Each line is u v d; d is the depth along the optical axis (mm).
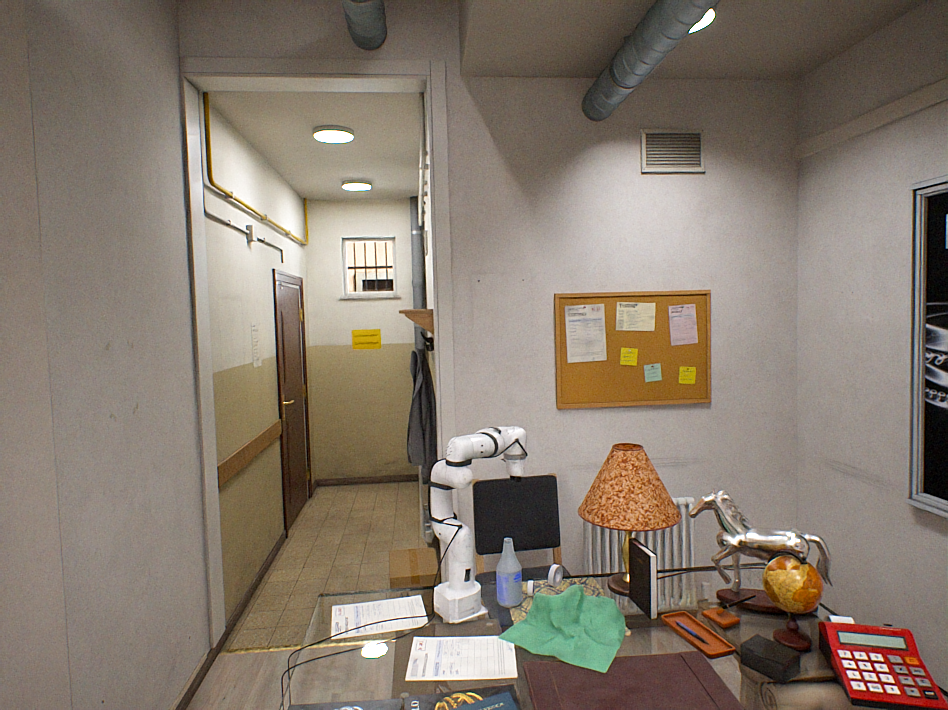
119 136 2258
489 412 3117
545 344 3127
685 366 3197
